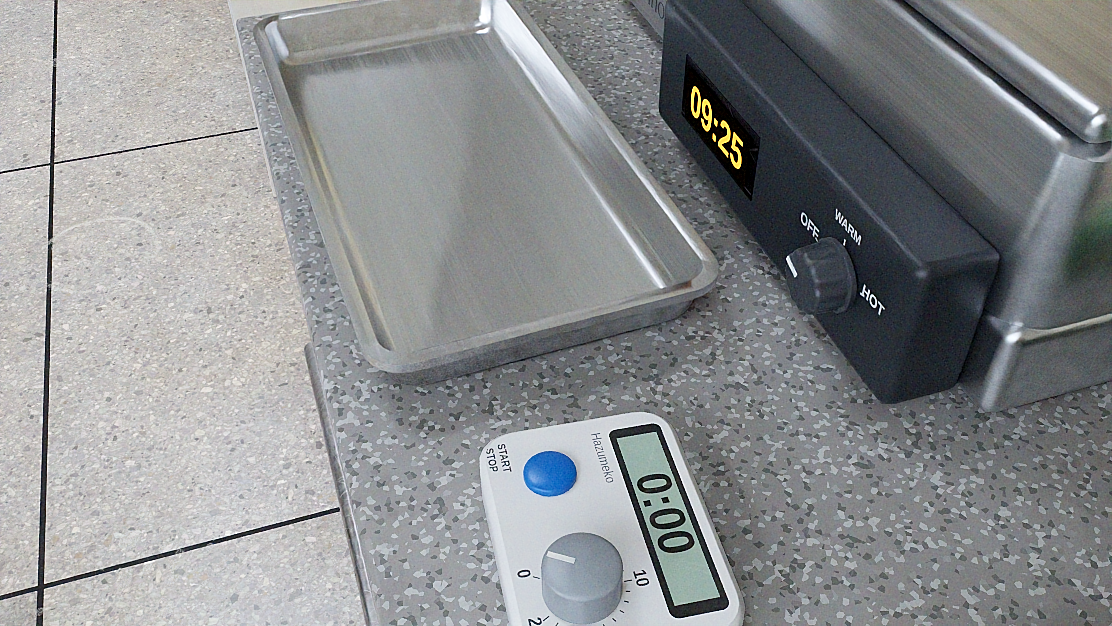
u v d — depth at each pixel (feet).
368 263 1.480
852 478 1.198
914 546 1.130
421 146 1.696
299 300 5.798
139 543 4.629
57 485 4.869
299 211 1.577
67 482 4.882
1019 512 1.162
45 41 7.986
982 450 1.227
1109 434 1.243
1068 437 1.240
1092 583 1.095
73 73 7.632
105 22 8.204
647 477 1.109
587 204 1.577
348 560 4.553
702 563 1.030
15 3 8.451
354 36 1.910
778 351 1.350
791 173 1.297
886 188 1.189
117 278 5.948
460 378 1.319
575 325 1.278
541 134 1.718
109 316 5.715
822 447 1.232
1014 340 1.131
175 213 6.390
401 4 1.911
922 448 1.230
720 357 1.343
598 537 1.004
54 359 5.476
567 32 1.980
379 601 1.088
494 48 1.930
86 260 6.068
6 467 4.951
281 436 5.075
